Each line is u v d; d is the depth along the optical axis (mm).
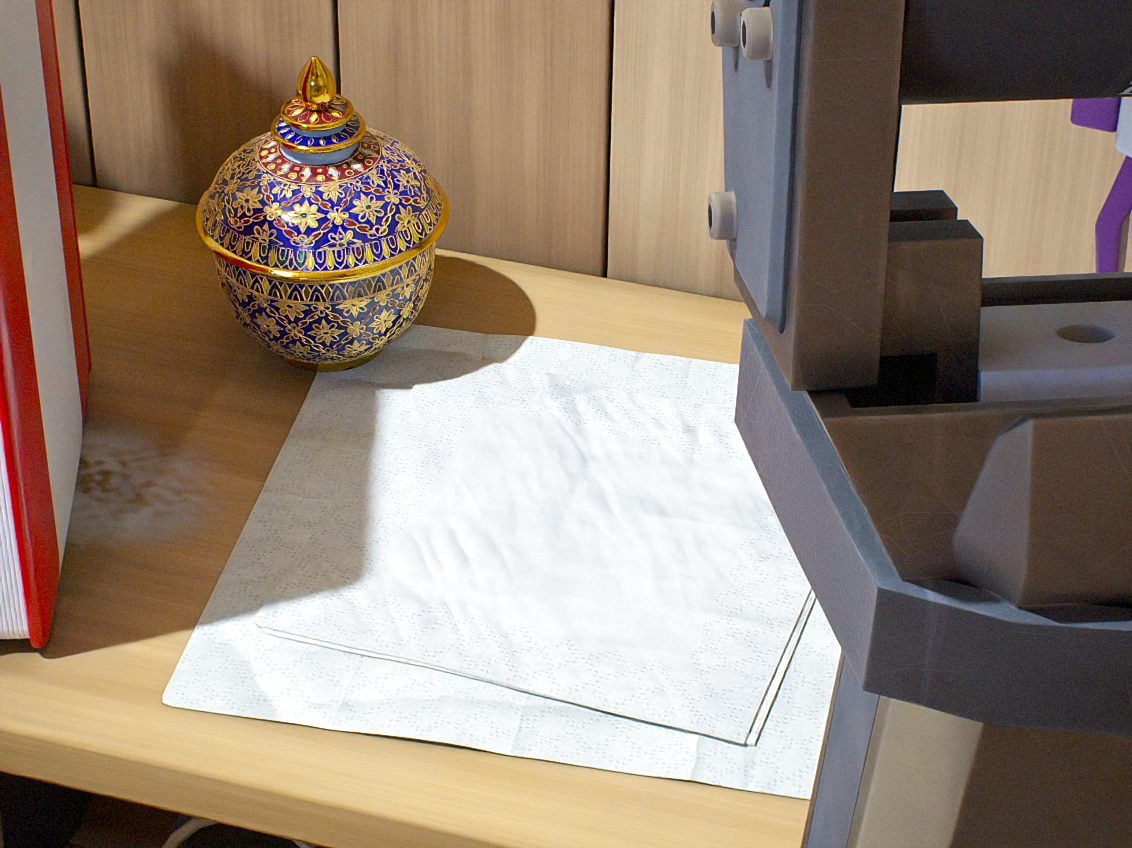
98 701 840
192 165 1075
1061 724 323
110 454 945
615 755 822
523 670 849
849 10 288
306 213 931
